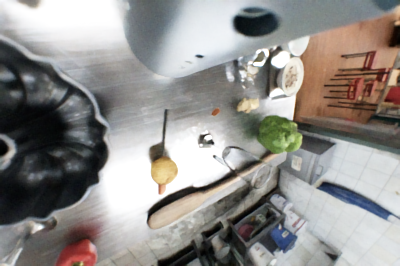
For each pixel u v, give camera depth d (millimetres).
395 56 4439
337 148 1514
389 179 1168
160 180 294
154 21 98
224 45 95
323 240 1995
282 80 392
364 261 1527
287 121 389
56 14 178
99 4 197
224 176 484
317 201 1928
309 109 2249
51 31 182
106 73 234
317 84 2123
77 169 248
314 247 1973
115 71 239
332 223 1799
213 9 63
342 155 1486
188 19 78
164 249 1649
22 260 257
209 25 76
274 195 2433
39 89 194
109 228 335
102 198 302
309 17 53
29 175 214
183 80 305
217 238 1822
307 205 2106
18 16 160
